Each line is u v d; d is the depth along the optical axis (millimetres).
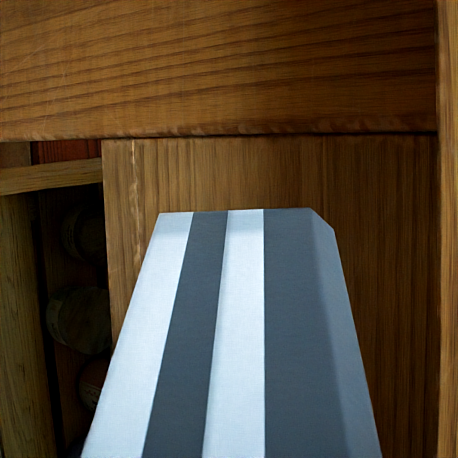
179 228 63
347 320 51
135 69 218
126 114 224
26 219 808
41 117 259
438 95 110
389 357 170
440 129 110
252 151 195
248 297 51
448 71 108
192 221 64
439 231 113
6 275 795
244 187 198
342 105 166
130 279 240
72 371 860
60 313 799
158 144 222
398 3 153
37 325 825
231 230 62
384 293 170
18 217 801
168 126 210
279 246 59
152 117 215
